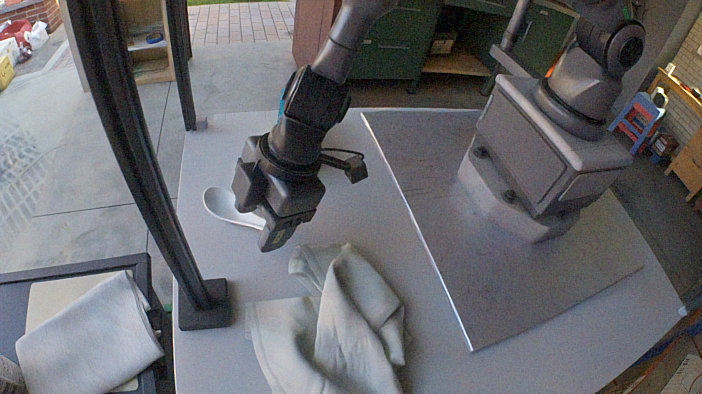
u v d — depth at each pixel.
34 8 2.095
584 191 0.421
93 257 1.099
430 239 0.465
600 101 0.359
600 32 0.315
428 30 1.823
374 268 0.435
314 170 0.335
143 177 0.187
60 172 1.329
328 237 0.456
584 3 0.282
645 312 0.433
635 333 0.404
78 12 0.104
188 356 0.322
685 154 2.046
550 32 2.015
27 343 0.414
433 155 0.589
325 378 0.303
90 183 1.323
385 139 0.597
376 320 0.364
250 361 0.332
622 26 0.289
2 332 0.425
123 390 0.441
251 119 0.602
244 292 0.385
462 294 0.413
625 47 0.300
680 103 2.328
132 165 0.183
